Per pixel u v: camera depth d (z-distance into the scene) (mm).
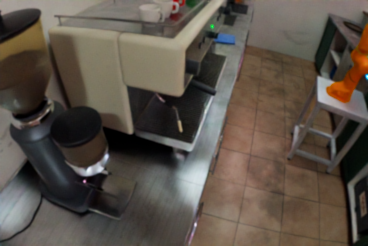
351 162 1683
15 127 464
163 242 624
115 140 909
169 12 657
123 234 632
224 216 1579
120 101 726
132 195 735
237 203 1661
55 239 587
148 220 673
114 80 672
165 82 618
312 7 2959
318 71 3277
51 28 622
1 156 597
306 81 3017
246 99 2615
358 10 2693
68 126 471
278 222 1540
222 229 1504
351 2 2666
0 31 308
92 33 587
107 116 801
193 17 683
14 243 545
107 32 582
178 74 590
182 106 906
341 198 1672
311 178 1834
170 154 874
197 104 920
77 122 482
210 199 1681
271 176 1850
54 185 605
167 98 937
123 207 678
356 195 1520
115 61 622
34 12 378
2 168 605
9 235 560
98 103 769
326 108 1510
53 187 612
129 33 576
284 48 3555
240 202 1668
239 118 2369
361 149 1571
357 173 1550
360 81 1787
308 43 3350
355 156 1641
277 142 2141
